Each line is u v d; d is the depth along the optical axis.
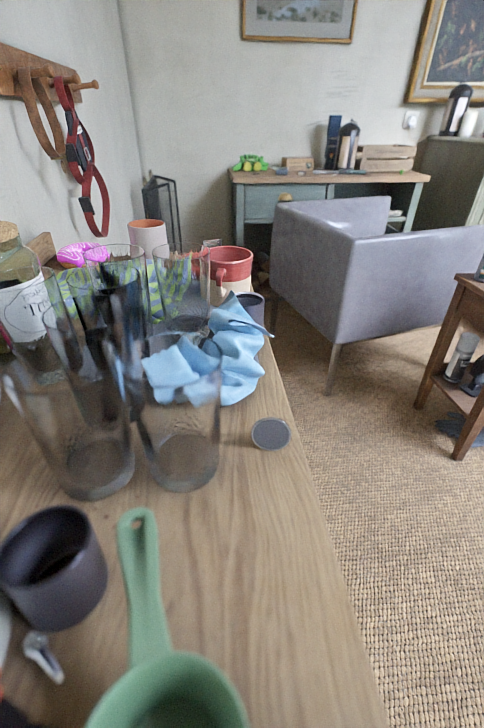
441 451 1.417
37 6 0.920
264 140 2.280
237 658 0.221
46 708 0.203
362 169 2.151
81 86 1.067
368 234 1.914
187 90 2.102
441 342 1.411
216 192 2.418
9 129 0.743
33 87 0.783
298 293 1.696
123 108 1.864
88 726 0.164
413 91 2.183
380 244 1.304
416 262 1.402
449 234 1.395
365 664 0.220
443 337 1.398
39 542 0.248
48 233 0.807
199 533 0.285
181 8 1.916
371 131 2.319
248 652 0.224
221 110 2.171
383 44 2.087
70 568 0.208
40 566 0.255
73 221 1.062
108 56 1.617
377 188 2.482
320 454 1.391
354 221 1.841
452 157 2.107
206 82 2.091
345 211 1.830
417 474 1.322
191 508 0.303
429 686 0.839
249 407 0.409
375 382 1.779
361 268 1.327
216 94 2.126
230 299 0.499
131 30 1.942
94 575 0.232
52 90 0.927
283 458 0.349
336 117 2.138
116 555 0.270
